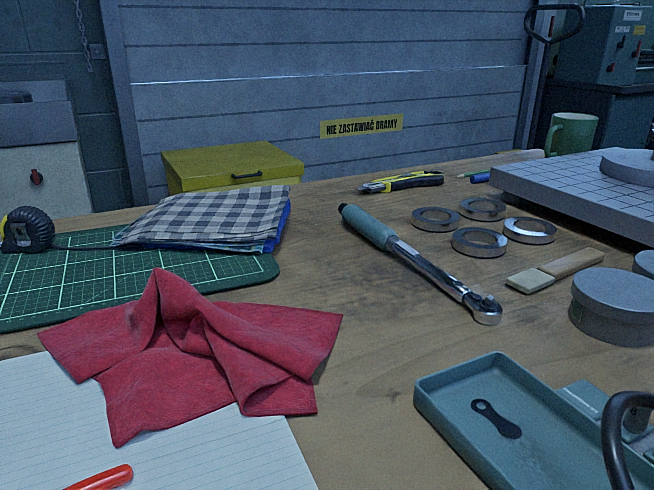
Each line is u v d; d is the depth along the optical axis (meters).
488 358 0.371
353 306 0.470
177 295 0.385
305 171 2.469
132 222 0.629
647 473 0.281
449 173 0.884
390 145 2.644
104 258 0.552
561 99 2.939
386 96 2.517
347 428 0.329
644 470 0.282
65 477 0.289
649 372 0.382
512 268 0.543
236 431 0.322
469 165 0.934
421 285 0.508
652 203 0.593
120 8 1.892
